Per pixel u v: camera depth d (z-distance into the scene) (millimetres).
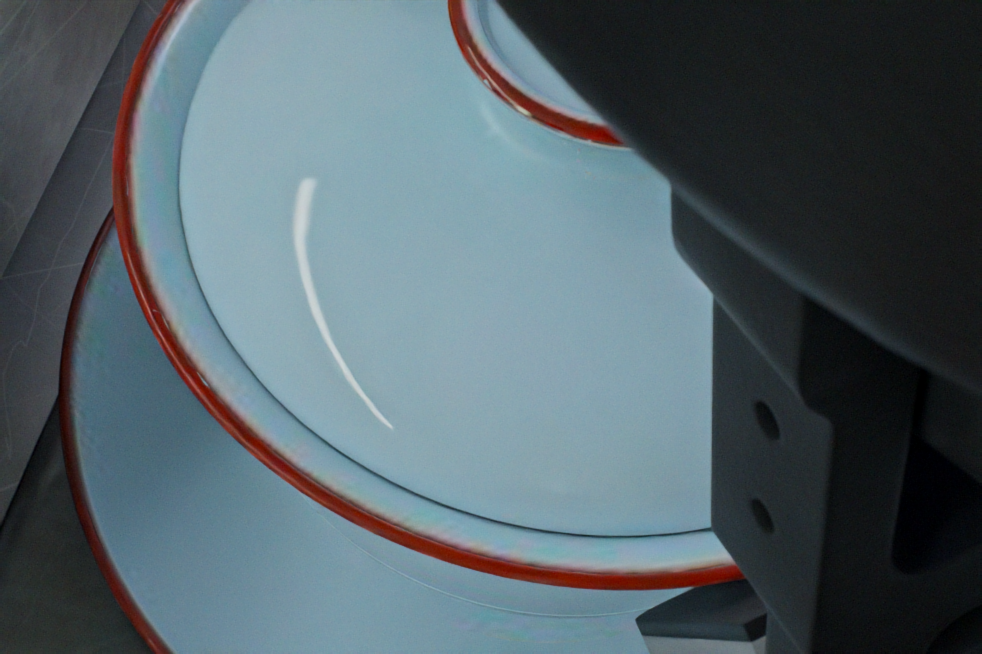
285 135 151
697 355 141
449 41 154
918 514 96
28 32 185
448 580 166
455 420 139
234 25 165
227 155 153
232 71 159
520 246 143
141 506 191
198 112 159
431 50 154
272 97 154
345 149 149
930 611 96
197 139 157
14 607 194
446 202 145
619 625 194
